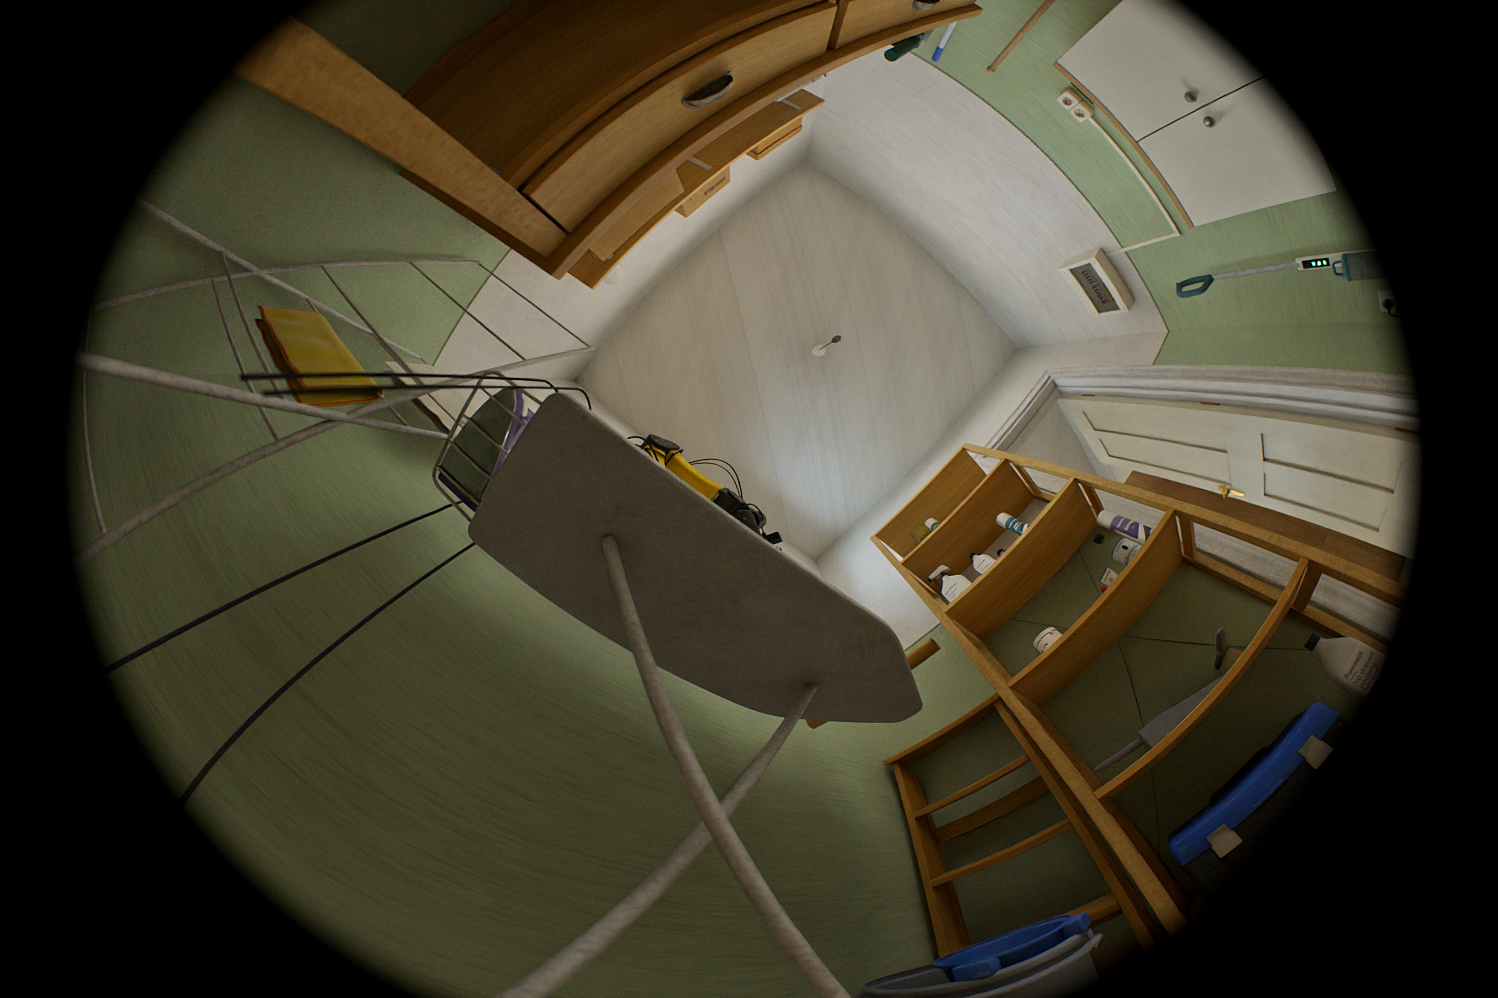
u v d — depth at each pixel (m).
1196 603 0.389
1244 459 0.542
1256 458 0.479
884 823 0.497
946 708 0.833
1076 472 0.787
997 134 0.732
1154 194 0.436
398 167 0.311
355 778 0.126
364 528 0.396
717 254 1.881
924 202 1.442
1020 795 0.403
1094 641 0.528
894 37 0.262
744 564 0.520
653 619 0.550
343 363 0.336
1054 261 1.136
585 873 0.190
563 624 0.595
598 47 0.202
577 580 0.531
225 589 0.128
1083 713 0.478
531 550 0.518
